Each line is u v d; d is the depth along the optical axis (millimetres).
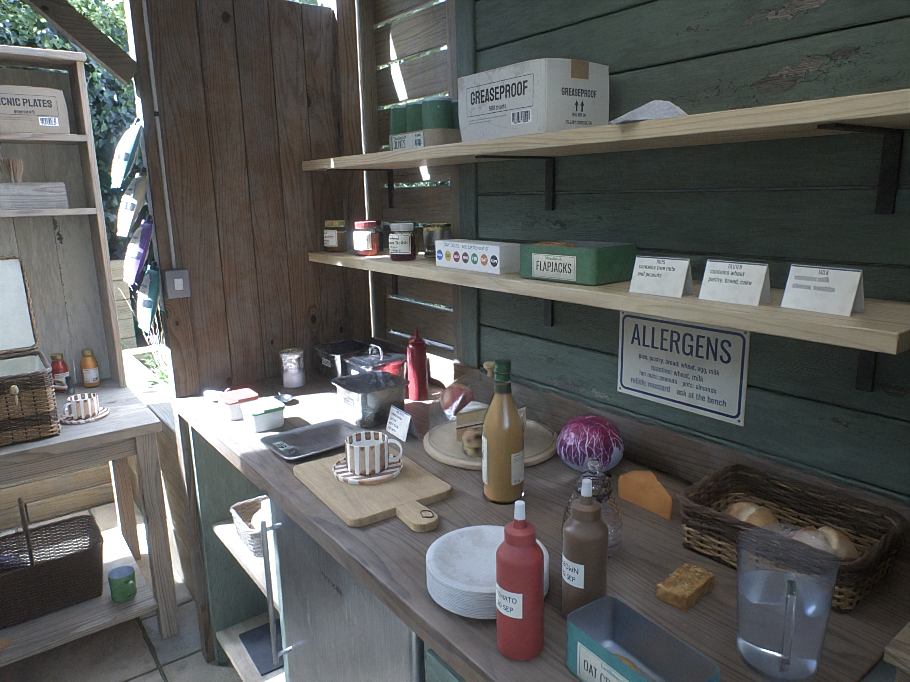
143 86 1747
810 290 936
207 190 1907
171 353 1898
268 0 1927
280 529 1394
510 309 1729
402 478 1310
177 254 1865
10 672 2103
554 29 1482
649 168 1323
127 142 1725
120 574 2271
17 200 2221
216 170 1914
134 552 2724
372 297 2309
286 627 1459
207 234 1927
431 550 977
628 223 1384
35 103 2180
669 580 942
